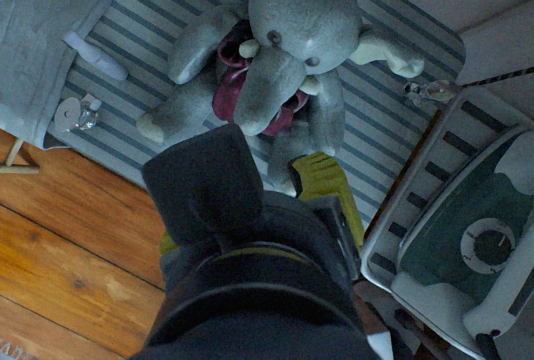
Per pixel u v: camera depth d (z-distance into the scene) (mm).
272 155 438
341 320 64
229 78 362
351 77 467
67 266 1294
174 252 119
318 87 315
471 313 384
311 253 92
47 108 428
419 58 294
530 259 362
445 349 1262
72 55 432
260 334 54
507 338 1090
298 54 285
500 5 652
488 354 354
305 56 287
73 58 434
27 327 1296
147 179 81
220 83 370
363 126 472
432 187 502
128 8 438
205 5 446
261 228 91
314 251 93
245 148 92
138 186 1298
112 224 1298
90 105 390
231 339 54
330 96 386
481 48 796
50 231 1282
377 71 469
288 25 272
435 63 475
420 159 487
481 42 777
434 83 401
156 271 1322
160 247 135
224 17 358
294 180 173
